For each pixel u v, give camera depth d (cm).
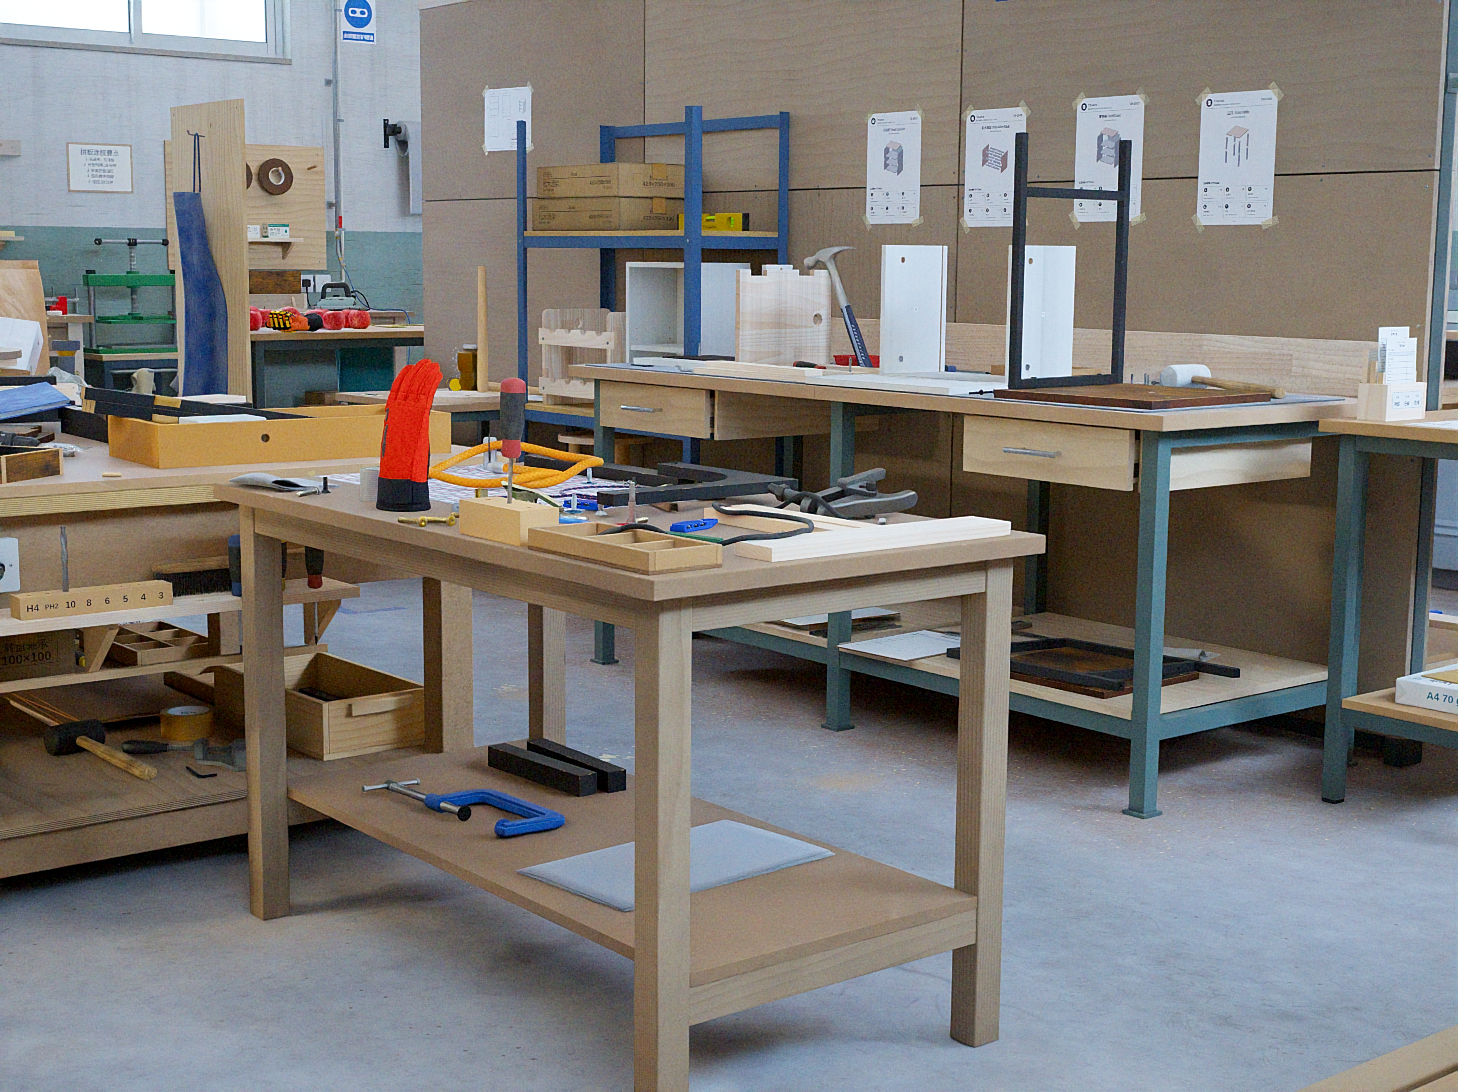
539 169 621.0
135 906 336.2
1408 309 424.8
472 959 312.4
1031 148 504.3
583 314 634.9
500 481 314.3
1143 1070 272.0
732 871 284.2
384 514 286.2
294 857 364.2
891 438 553.4
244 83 992.8
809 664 540.5
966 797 276.0
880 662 452.0
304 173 1016.5
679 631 237.4
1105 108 484.5
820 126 565.7
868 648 454.0
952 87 524.1
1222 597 469.3
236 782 358.1
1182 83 466.1
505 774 338.1
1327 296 440.2
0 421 429.9
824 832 383.0
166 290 980.3
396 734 382.9
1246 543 462.7
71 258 949.4
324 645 359.1
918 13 531.6
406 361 1067.8
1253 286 455.2
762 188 587.8
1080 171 492.3
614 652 540.6
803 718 477.3
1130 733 396.1
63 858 336.6
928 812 397.5
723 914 267.3
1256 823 391.8
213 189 723.1
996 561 270.0
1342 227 435.8
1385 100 425.0
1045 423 403.7
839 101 558.6
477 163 709.1
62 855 336.4
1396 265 426.2
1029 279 438.5
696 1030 284.6
